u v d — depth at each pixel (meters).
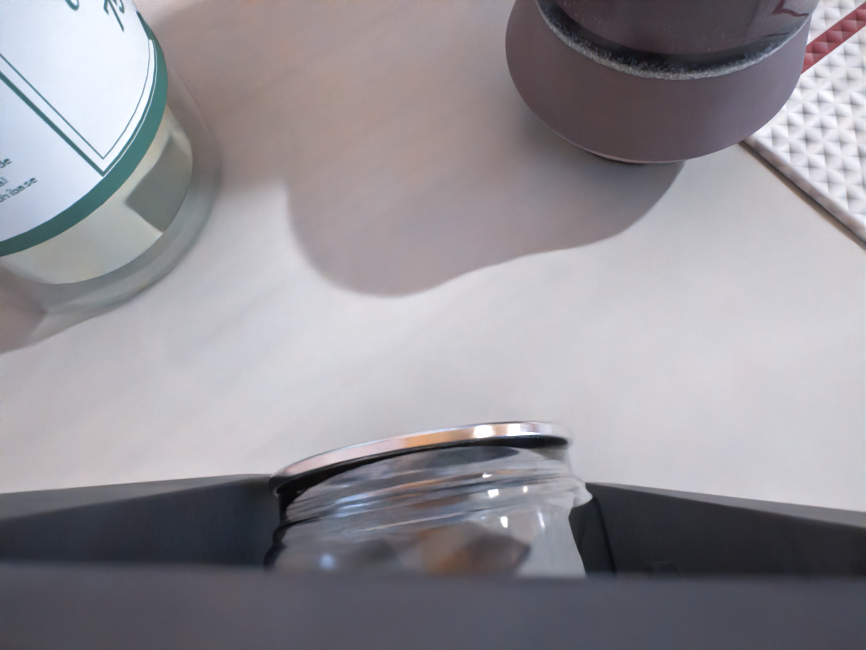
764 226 0.151
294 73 0.179
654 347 0.143
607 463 0.135
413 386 0.144
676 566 0.074
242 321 0.153
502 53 0.175
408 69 0.176
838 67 0.164
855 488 0.129
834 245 0.147
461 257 0.154
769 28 0.110
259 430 0.144
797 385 0.137
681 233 0.152
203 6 0.191
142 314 0.156
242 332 0.152
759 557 0.056
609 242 0.153
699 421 0.136
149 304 0.157
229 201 0.166
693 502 0.070
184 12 0.191
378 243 0.158
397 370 0.146
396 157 0.166
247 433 0.144
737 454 0.133
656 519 0.080
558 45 0.125
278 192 0.166
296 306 0.154
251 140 0.172
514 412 0.140
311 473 0.088
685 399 0.138
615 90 0.123
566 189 0.159
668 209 0.154
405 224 0.159
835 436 0.133
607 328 0.145
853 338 0.139
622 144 0.133
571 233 0.154
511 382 0.143
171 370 0.151
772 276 0.146
